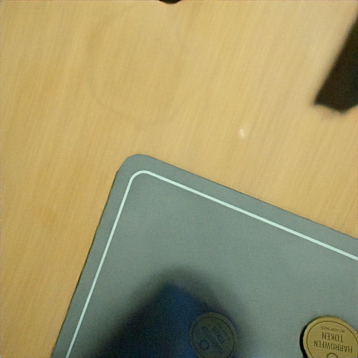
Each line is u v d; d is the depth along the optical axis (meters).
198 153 0.174
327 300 0.161
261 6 0.164
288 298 0.165
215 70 0.170
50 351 0.200
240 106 0.168
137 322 0.184
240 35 0.167
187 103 0.175
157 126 0.179
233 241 0.170
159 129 0.179
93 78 0.186
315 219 0.163
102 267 0.187
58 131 0.193
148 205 0.179
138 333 0.184
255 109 0.167
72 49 0.188
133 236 0.182
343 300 0.159
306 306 0.163
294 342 0.165
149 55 0.178
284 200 0.166
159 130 0.179
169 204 0.176
